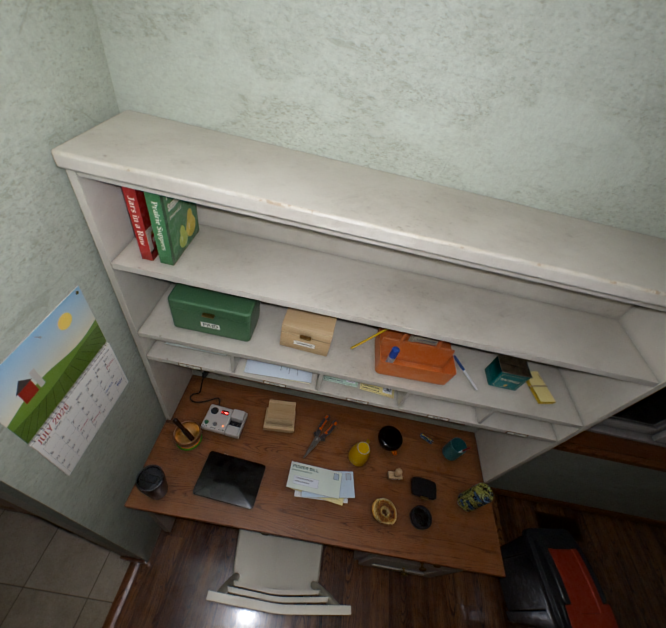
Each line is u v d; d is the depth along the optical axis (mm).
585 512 2313
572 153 737
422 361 1122
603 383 1050
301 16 628
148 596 1634
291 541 1510
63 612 1546
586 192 793
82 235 762
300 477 1401
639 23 579
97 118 730
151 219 755
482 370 1169
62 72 621
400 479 1475
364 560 1706
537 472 1973
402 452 1568
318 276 925
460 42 626
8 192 570
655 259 753
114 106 773
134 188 661
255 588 1240
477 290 1016
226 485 1334
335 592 1775
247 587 1238
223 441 1454
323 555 1874
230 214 950
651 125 682
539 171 772
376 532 1326
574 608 1493
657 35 587
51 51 591
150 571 1697
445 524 1392
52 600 1566
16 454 711
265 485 1367
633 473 1825
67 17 607
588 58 620
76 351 822
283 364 1045
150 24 665
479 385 1122
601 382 1058
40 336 684
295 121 760
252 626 1630
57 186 665
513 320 951
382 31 629
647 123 680
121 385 1059
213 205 666
